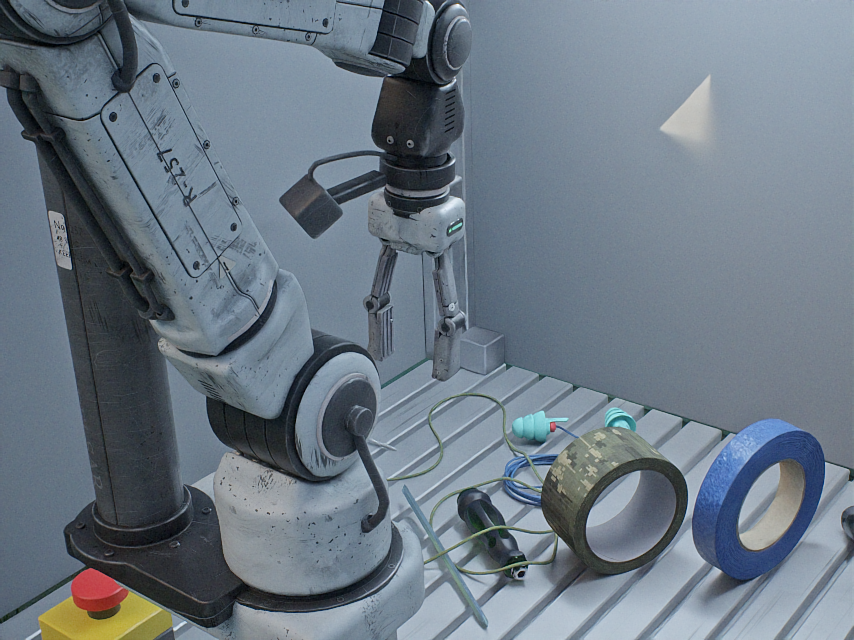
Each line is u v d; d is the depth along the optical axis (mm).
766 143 1092
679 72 1119
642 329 1244
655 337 1238
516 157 1264
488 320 1366
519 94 1234
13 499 980
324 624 689
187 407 1109
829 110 1047
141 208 556
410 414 1275
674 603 997
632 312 1244
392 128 731
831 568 1024
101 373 703
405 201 749
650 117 1154
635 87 1152
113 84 526
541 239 1281
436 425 1254
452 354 795
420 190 746
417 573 740
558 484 1007
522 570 1009
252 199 1112
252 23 584
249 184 1105
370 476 692
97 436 723
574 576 1037
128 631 896
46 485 1003
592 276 1259
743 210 1129
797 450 987
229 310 610
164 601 721
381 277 797
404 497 1137
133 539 745
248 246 613
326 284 1222
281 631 691
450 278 778
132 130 539
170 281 584
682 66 1116
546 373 1342
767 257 1131
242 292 614
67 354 988
